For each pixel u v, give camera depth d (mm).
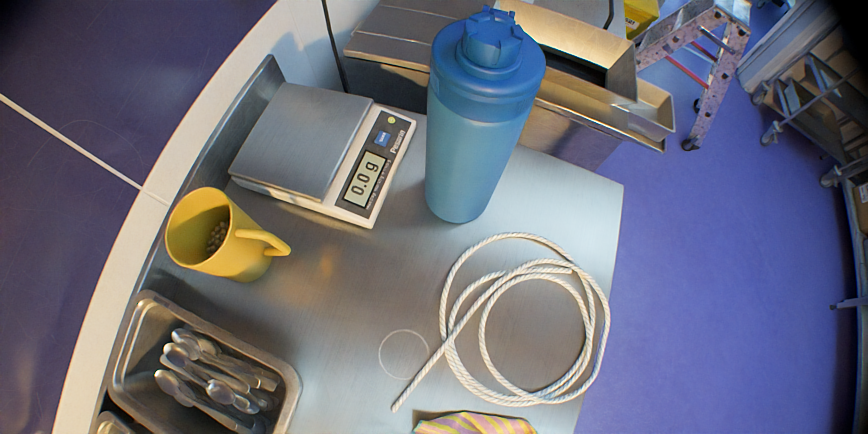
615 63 541
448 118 253
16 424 232
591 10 613
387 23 588
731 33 898
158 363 383
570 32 539
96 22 223
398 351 418
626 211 1426
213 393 347
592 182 479
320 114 453
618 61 534
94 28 224
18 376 236
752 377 1178
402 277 443
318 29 637
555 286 436
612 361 1245
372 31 582
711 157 1520
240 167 433
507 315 428
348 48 569
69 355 309
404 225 463
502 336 420
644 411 1178
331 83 802
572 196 472
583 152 610
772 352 1203
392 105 699
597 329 419
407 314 430
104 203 323
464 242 455
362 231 461
